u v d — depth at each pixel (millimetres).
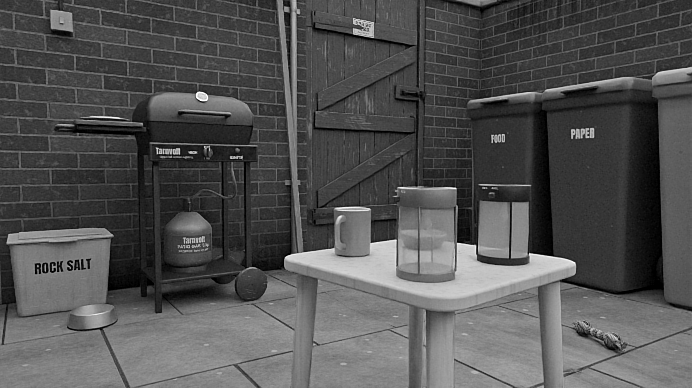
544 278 868
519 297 2308
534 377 1436
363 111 3230
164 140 2031
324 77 3056
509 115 2773
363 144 3244
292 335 1780
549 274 880
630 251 2342
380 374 1450
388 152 3335
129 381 1404
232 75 2701
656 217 2426
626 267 2338
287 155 2908
